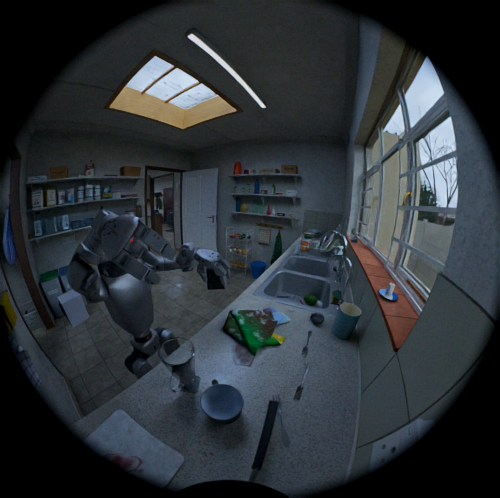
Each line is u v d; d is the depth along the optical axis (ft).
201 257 1.791
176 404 0.851
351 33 0.889
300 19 0.930
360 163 4.152
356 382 1.023
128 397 0.759
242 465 0.416
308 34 1.288
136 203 7.994
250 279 9.449
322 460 0.386
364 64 1.269
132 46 1.141
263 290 2.858
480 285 0.204
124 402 0.696
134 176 6.850
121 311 1.455
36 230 2.891
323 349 1.532
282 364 1.378
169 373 1.145
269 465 0.413
